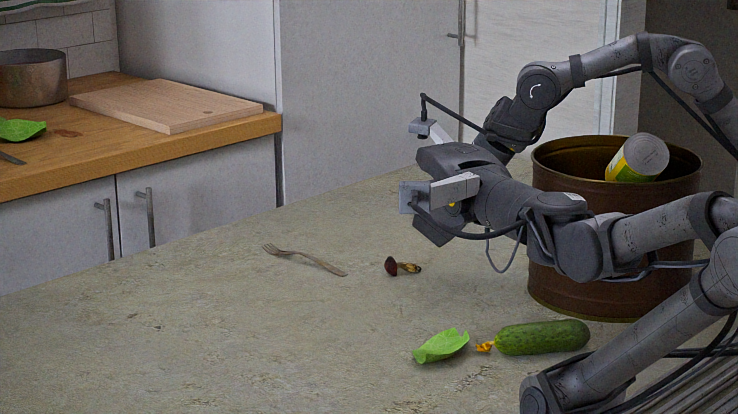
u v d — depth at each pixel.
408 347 1.784
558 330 1.739
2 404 1.625
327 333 1.833
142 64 2.855
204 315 1.900
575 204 1.311
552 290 1.900
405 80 2.784
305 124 2.588
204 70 2.687
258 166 2.519
